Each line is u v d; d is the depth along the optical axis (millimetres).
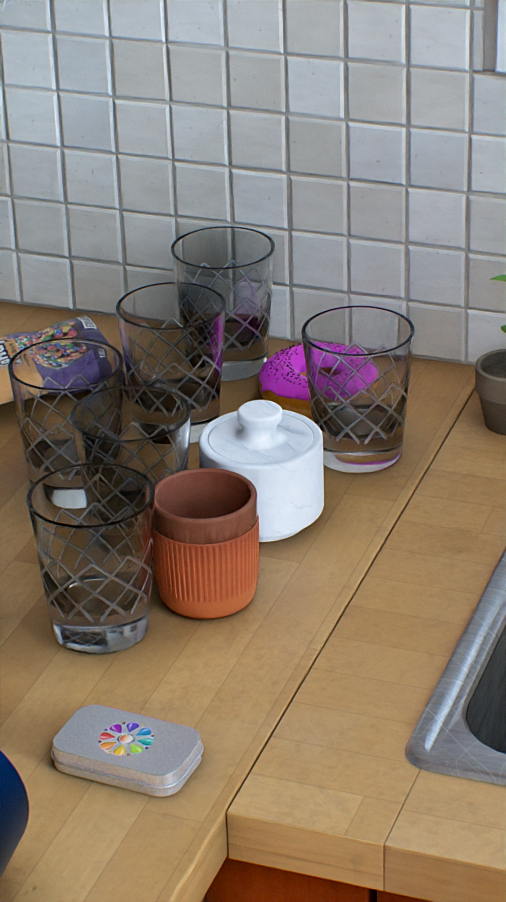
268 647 1607
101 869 1400
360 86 1888
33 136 2022
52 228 2061
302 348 1942
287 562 1706
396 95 1881
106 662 1597
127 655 1604
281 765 1487
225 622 1637
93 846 1420
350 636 1616
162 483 1637
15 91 2007
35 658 1604
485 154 1878
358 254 1964
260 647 1608
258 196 1971
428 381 1956
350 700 1548
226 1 1894
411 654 1594
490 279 1826
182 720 1534
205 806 1452
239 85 1927
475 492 1788
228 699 1554
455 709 1531
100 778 1474
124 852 1414
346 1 1858
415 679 1568
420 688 1558
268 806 1450
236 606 1634
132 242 2039
